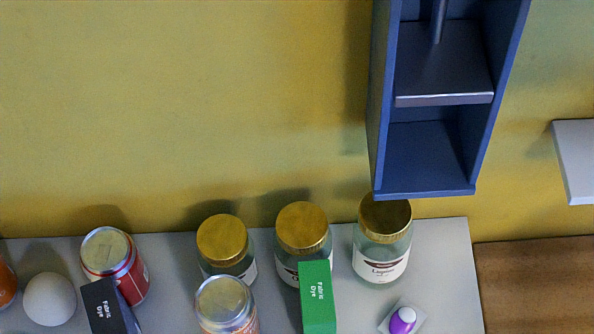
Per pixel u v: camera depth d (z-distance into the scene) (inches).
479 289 40.00
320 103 30.04
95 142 31.63
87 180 34.19
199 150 32.50
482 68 24.42
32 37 25.92
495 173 35.24
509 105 30.67
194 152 32.62
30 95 28.69
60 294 34.61
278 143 32.32
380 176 28.21
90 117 30.11
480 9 25.27
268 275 37.29
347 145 32.68
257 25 26.07
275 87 29.05
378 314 36.08
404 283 36.85
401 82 24.22
